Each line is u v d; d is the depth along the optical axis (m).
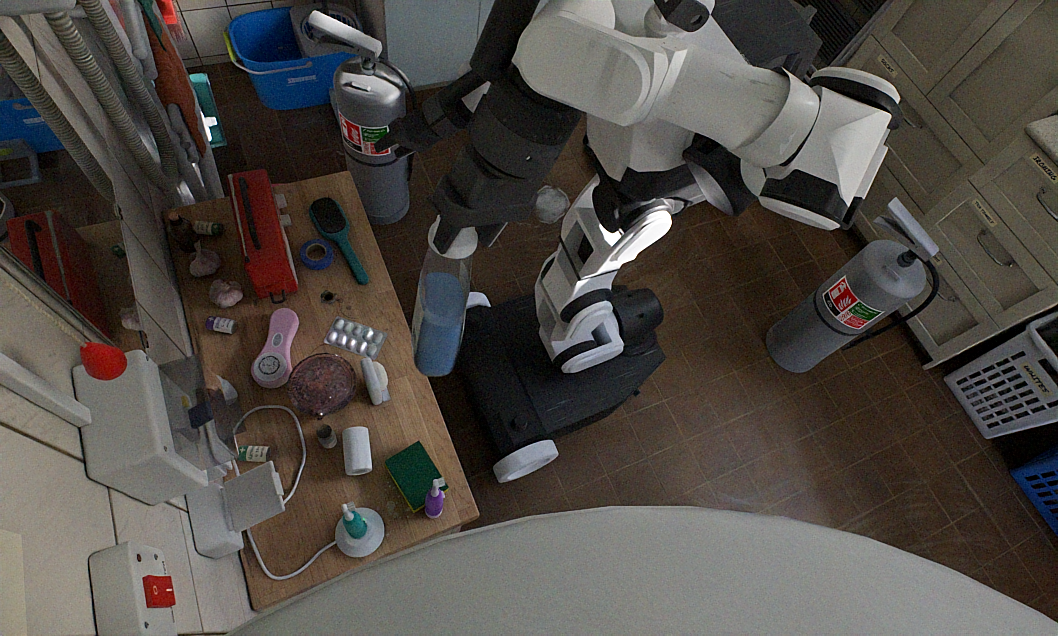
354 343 1.187
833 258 2.593
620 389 1.960
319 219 1.280
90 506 0.555
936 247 1.714
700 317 2.341
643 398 2.148
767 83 0.504
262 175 1.188
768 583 0.134
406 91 2.580
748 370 2.273
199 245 1.160
